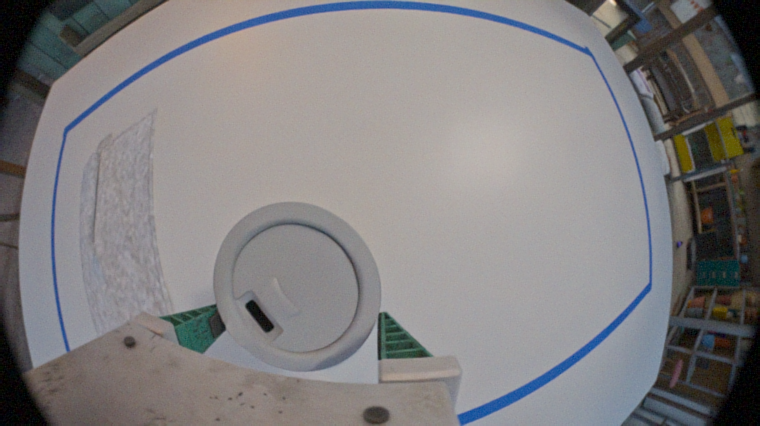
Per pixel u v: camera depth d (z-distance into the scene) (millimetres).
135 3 294
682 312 1230
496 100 298
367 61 282
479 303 259
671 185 1568
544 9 379
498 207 277
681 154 1206
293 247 132
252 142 252
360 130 268
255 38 270
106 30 270
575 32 388
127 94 231
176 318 95
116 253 194
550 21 370
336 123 266
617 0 486
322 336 127
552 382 257
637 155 354
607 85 369
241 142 250
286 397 54
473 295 260
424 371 72
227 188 242
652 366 303
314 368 120
